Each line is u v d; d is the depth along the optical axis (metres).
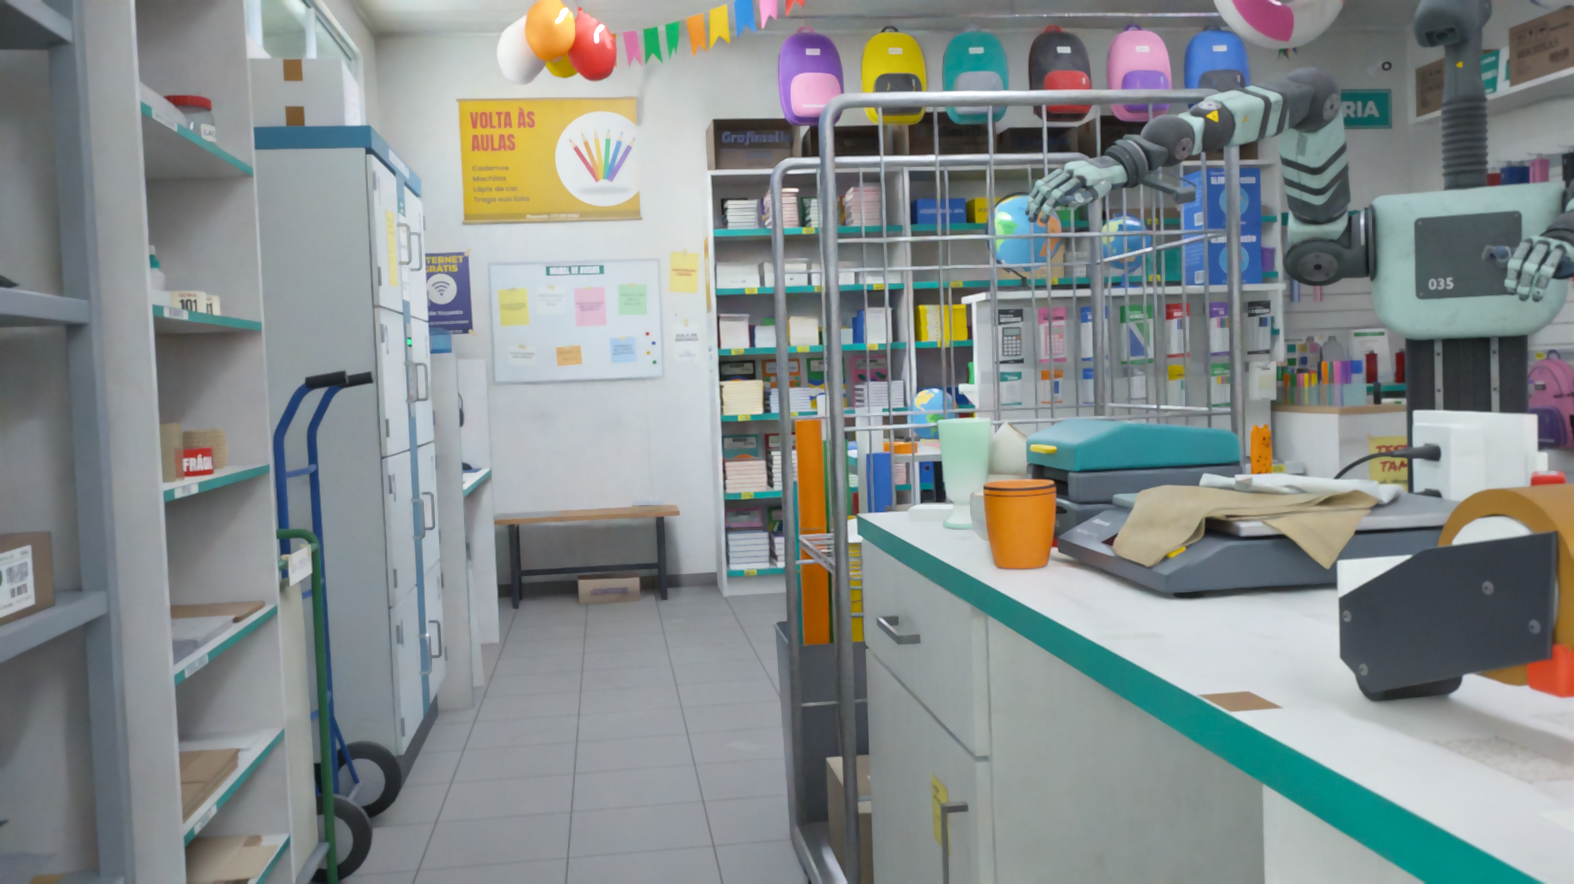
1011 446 1.769
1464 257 2.052
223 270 2.470
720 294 6.730
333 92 3.583
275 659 2.509
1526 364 2.205
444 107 6.913
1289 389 5.476
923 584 1.591
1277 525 1.171
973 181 7.272
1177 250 7.051
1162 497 1.306
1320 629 1.035
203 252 2.464
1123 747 1.408
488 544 5.796
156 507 1.876
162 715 1.888
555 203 6.991
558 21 5.043
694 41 6.175
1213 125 1.839
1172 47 7.399
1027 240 5.217
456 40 6.907
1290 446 5.397
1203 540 1.210
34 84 1.834
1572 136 6.294
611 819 3.428
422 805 3.602
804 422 2.973
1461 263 2.054
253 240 2.475
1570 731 0.739
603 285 7.044
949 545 1.602
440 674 4.456
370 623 3.598
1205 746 0.836
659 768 3.858
